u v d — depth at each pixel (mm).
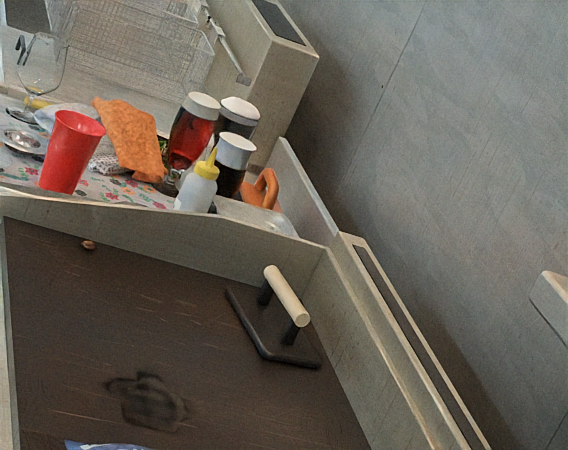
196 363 1909
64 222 2118
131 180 2495
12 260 1962
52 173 2257
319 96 3025
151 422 1710
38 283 1930
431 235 2337
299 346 2074
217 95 2965
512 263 2064
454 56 2449
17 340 1757
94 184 2401
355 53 2897
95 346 1830
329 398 1984
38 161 2391
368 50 2835
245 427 1800
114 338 1874
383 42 2772
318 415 1920
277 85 2770
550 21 2163
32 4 3362
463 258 2210
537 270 1993
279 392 1934
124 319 1940
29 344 1761
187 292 2115
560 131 2042
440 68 2489
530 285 2000
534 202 2054
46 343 1782
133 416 1705
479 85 2327
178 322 2004
